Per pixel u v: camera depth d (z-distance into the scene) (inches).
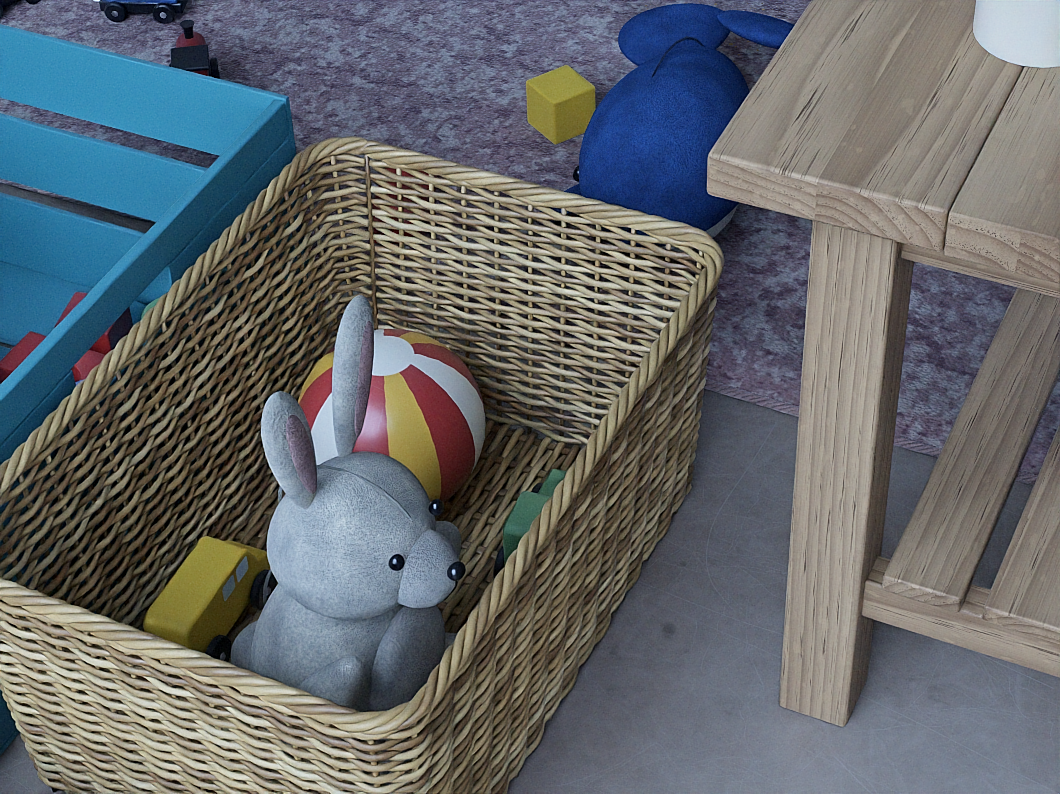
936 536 45.79
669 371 47.69
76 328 46.72
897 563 45.25
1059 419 55.51
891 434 43.71
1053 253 35.56
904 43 39.76
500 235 52.33
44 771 47.14
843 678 47.31
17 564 45.41
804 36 40.05
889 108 38.24
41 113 67.41
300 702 39.50
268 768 41.97
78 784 46.68
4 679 44.58
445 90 67.68
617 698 49.37
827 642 46.76
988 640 45.09
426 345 51.64
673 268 50.49
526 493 50.78
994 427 48.22
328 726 39.81
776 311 59.10
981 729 48.37
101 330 47.69
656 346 46.60
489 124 66.22
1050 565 45.06
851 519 43.96
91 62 54.90
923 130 37.71
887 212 36.52
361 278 55.32
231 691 40.49
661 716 48.93
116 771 45.54
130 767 44.78
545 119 65.07
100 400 46.72
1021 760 47.69
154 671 41.37
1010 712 48.71
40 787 47.96
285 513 43.73
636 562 51.06
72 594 47.47
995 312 58.79
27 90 56.66
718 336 58.38
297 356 54.15
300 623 45.15
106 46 70.19
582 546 45.98
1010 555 45.31
